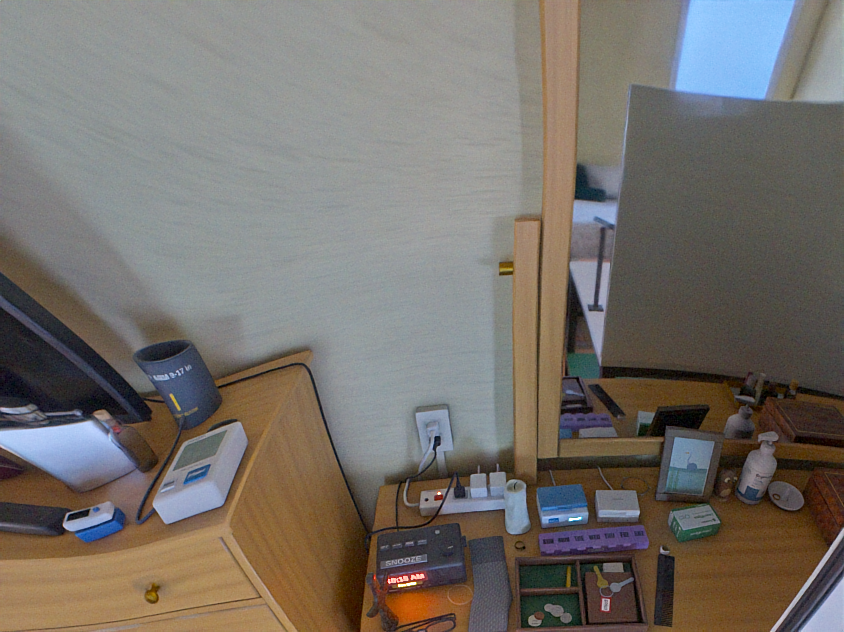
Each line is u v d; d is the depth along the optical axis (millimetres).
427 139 485
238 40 437
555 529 1039
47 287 574
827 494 1048
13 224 534
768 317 776
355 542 1120
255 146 478
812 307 742
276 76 447
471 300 763
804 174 517
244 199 509
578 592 949
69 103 469
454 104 465
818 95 466
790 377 912
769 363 880
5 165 503
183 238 534
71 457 497
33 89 468
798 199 543
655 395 942
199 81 452
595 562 988
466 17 430
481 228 623
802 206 552
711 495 1130
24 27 448
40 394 508
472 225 614
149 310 595
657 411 980
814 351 845
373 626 893
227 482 517
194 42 439
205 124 468
